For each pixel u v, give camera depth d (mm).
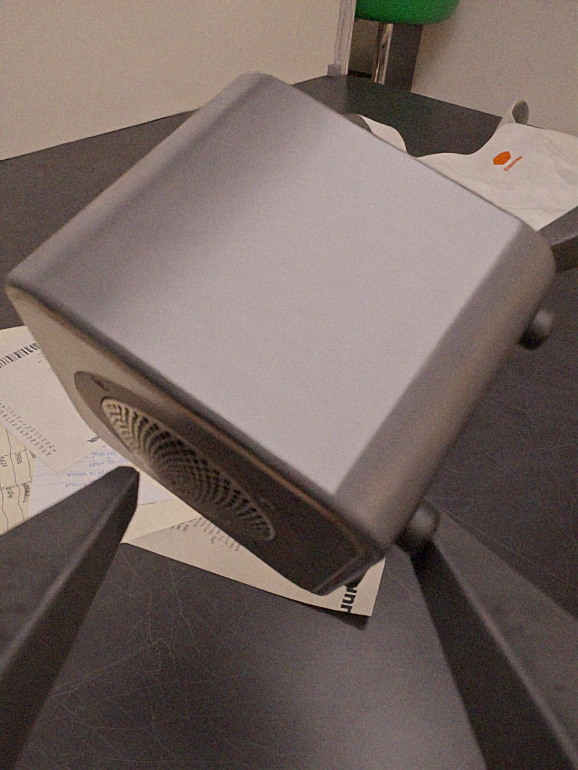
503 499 362
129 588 300
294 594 303
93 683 265
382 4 1107
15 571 80
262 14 901
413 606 304
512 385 446
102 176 677
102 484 115
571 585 320
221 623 290
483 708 82
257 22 901
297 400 102
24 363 421
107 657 274
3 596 74
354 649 285
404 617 299
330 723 259
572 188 710
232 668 274
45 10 653
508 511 355
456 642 95
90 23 699
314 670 276
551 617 88
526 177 744
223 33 859
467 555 106
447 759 252
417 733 259
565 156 770
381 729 259
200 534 327
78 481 346
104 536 101
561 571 326
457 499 359
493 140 809
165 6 766
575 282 572
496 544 337
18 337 443
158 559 314
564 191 708
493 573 100
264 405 101
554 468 385
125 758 244
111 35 726
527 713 71
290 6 939
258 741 252
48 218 592
